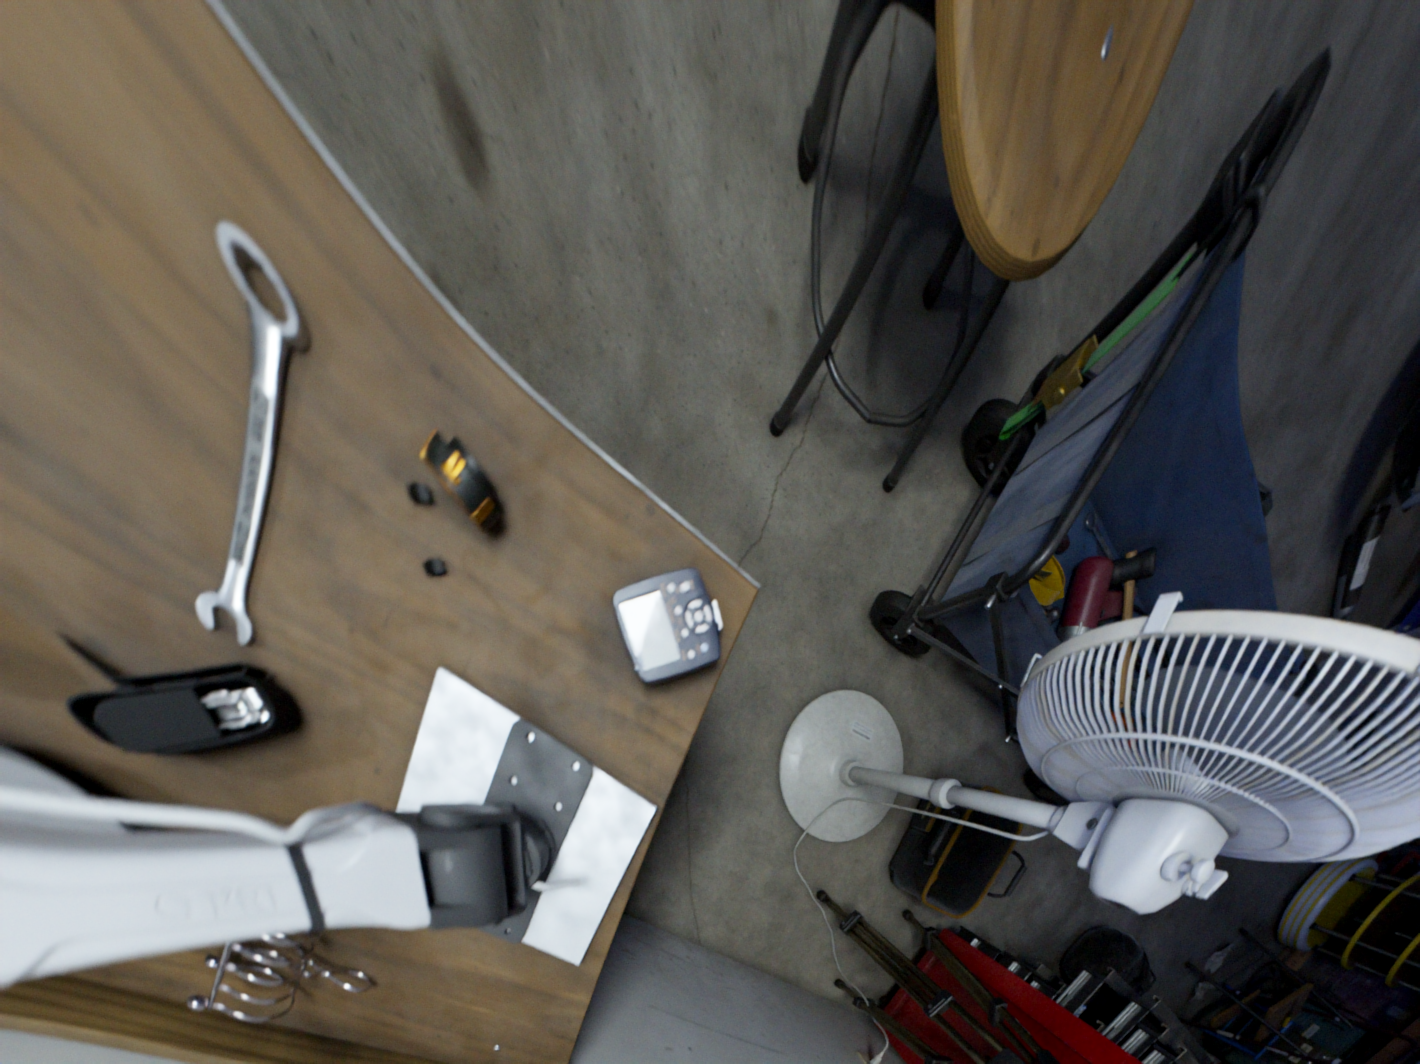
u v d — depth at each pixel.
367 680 0.288
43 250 0.181
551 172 0.540
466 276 0.559
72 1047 0.303
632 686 0.347
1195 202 0.721
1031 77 0.368
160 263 0.185
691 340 0.649
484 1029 0.495
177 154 0.178
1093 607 0.859
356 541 0.243
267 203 0.184
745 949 1.497
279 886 0.197
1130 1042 0.986
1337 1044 2.440
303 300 0.194
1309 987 2.052
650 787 0.399
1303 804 0.330
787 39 0.546
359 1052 0.447
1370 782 0.285
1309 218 0.779
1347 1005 2.780
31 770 0.247
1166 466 0.671
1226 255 0.435
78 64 0.171
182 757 0.273
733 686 1.025
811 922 1.509
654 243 0.585
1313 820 0.346
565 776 0.358
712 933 1.423
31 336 0.188
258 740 0.282
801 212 0.606
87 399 0.195
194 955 0.349
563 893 0.425
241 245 0.184
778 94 0.559
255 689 0.267
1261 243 0.773
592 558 0.288
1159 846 0.433
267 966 0.378
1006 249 0.414
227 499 0.217
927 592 0.843
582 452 0.251
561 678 0.328
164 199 0.180
